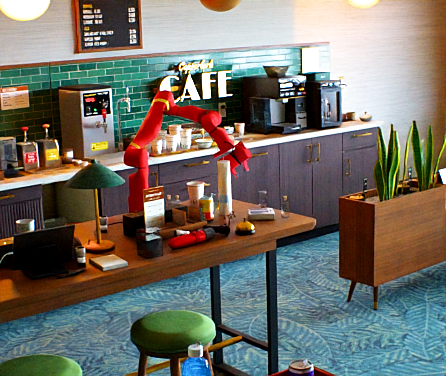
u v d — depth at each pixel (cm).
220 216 400.6
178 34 636.7
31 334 498.8
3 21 544.5
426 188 545.2
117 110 611.0
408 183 552.4
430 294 542.7
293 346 468.2
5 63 550.2
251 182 626.5
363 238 511.2
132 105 618.7
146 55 619.4
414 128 530.9
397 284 565.7
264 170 633.1
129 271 322.4
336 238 686.3
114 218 404.2
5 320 303.3
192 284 583.4
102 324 512.4
